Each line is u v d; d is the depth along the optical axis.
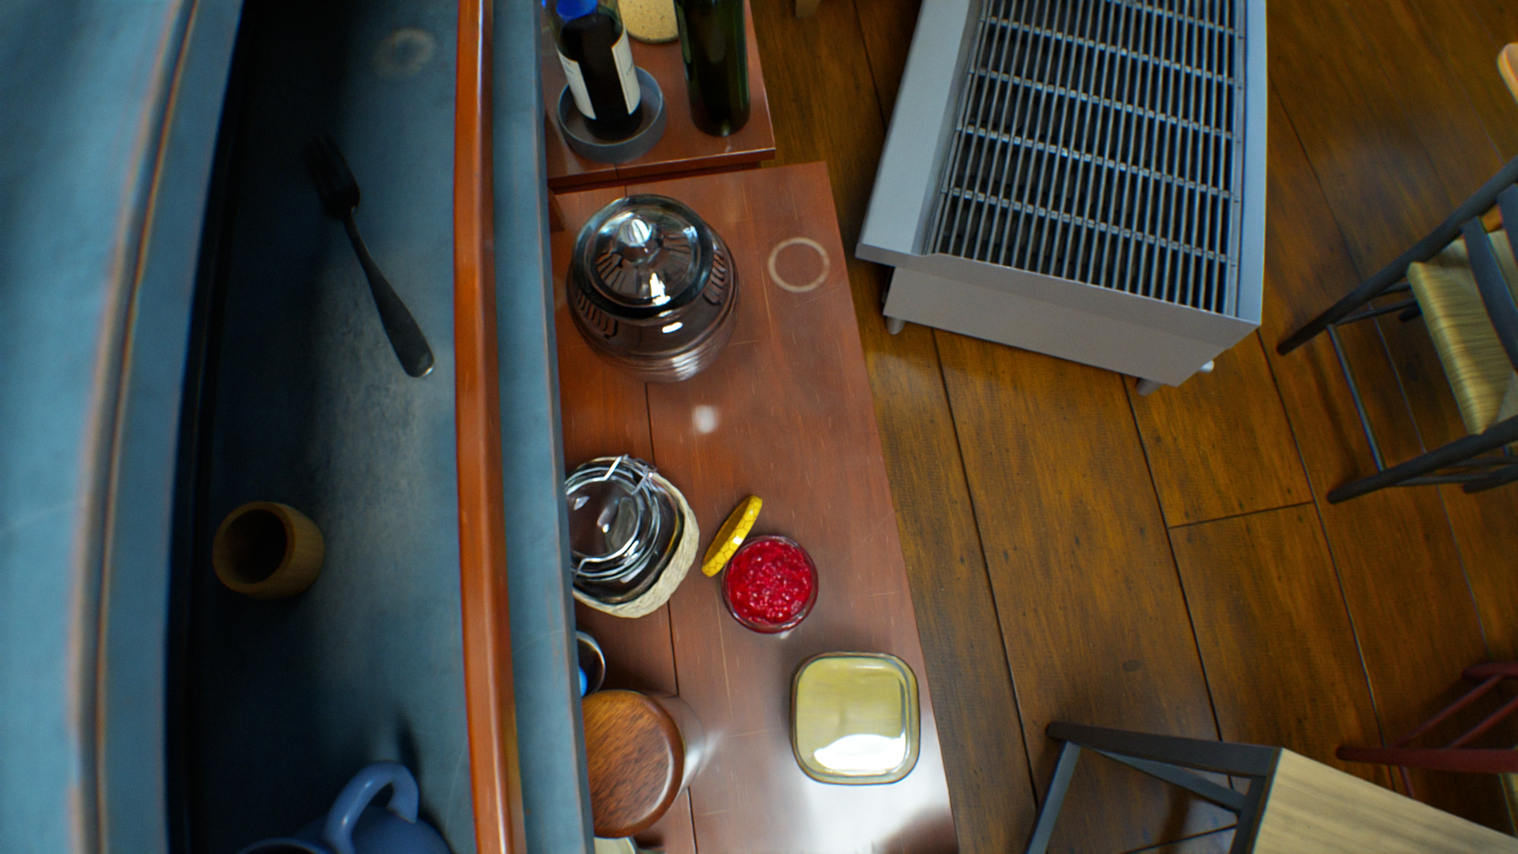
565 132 0.908
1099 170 1.496
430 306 0.439
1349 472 1.669
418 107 0.482
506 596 0.310
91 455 0.111
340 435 0.415
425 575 0.392
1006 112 1.513
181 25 0.141
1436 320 1.296
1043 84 1.538
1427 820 0.741
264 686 0.374
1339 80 2.016
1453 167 1.937
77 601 0.104
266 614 0.385
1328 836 0.739
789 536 0.752
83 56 0.136
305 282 0.443
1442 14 2.123
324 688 0.374
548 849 0.354
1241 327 1.341
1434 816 0.742
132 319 0.124
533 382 0.425
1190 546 1.618
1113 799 1.464
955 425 1.696
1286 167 1.918
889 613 0.731
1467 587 1.590
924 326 1.767
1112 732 1.199
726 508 0.760
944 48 1.558
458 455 0.312
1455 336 1.275
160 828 0.111
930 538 1.619
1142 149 1.491
